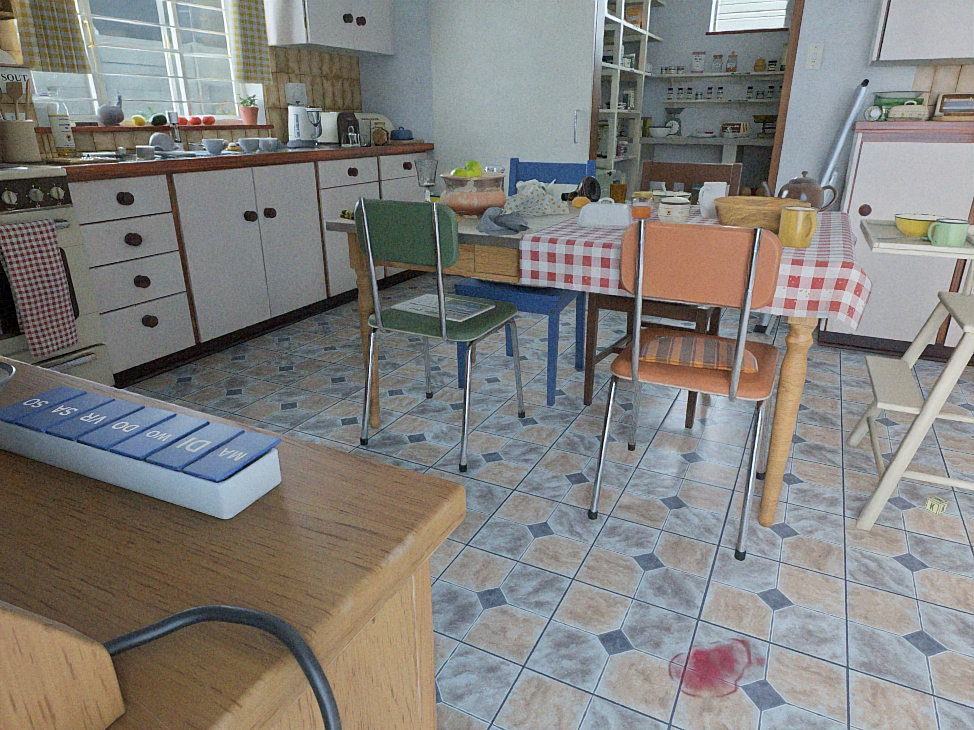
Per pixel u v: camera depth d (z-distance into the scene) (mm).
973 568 1599
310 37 3551
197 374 2810
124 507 348
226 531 328
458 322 2020
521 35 3804
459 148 4222
